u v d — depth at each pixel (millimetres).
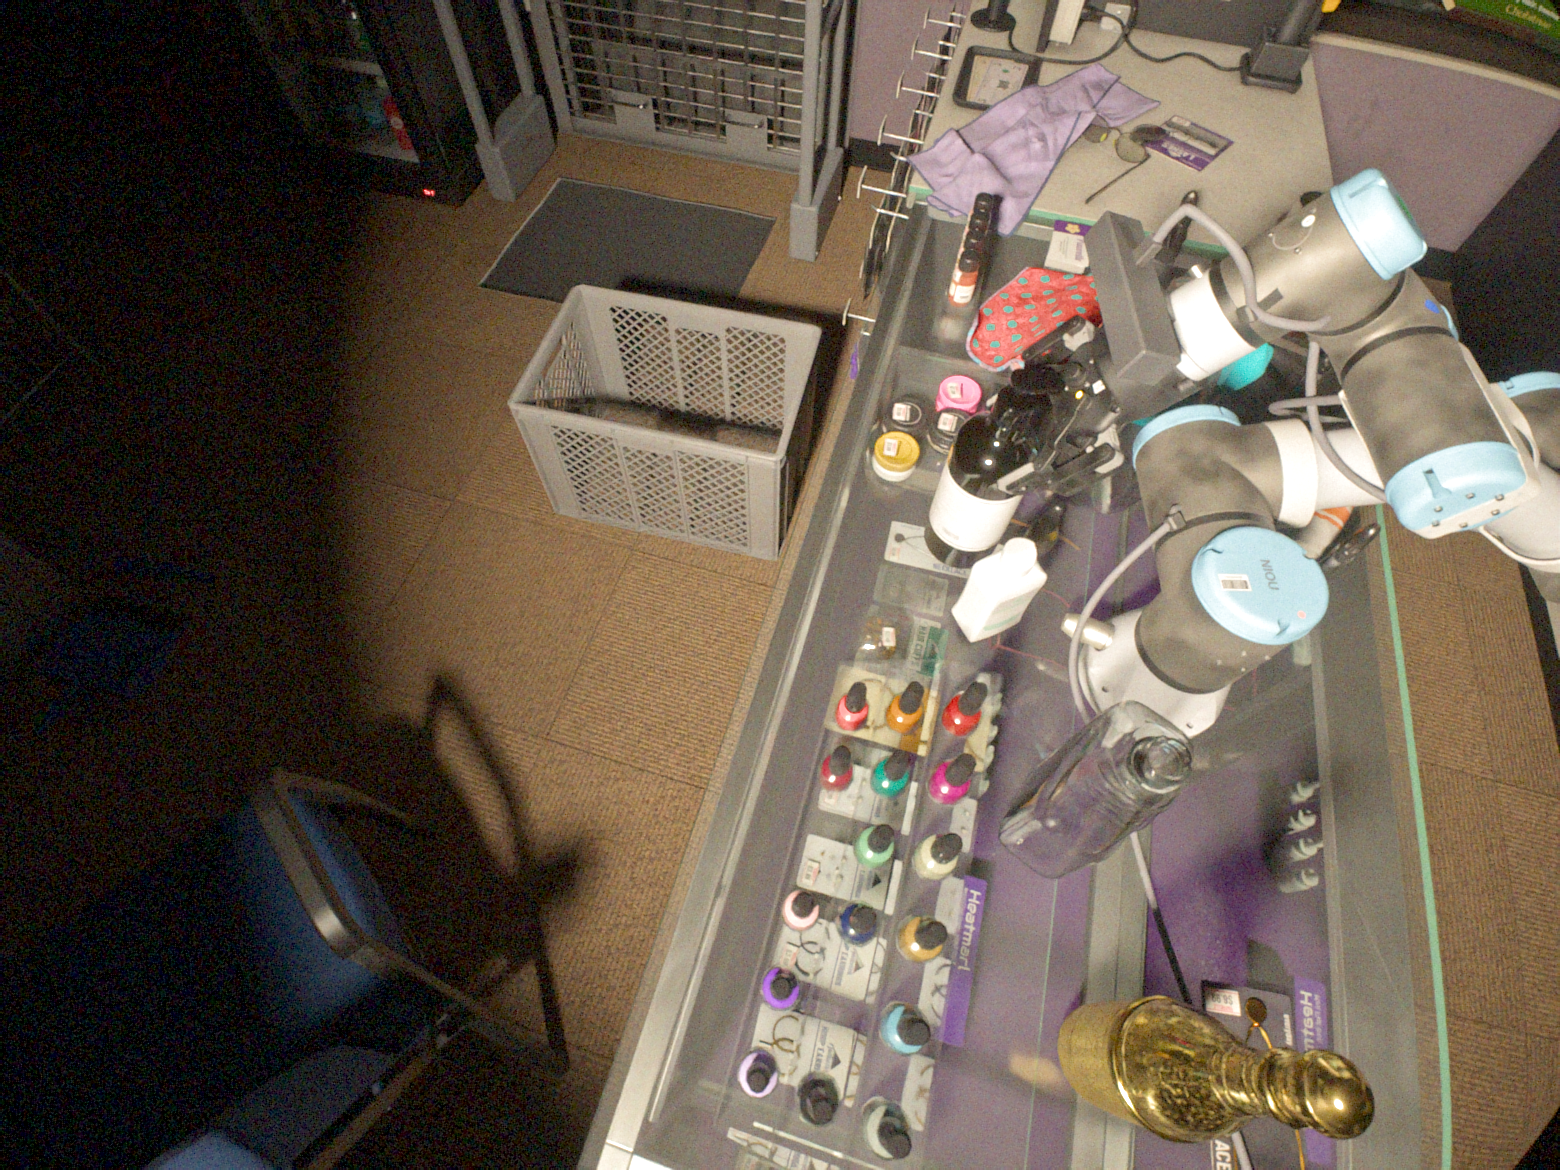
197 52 2508
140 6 2946
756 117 2513
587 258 2392
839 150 2373
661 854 1494
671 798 1549
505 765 1581
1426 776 1577
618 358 1921
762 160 2640
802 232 2304
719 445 1508
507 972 1386
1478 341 2080
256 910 997
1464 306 2275
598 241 2435
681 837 1510
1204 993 576
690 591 1794
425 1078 1301
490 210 2526
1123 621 672
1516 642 1736
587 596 1785
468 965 1391
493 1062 1314
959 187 1070
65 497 1922
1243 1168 517
